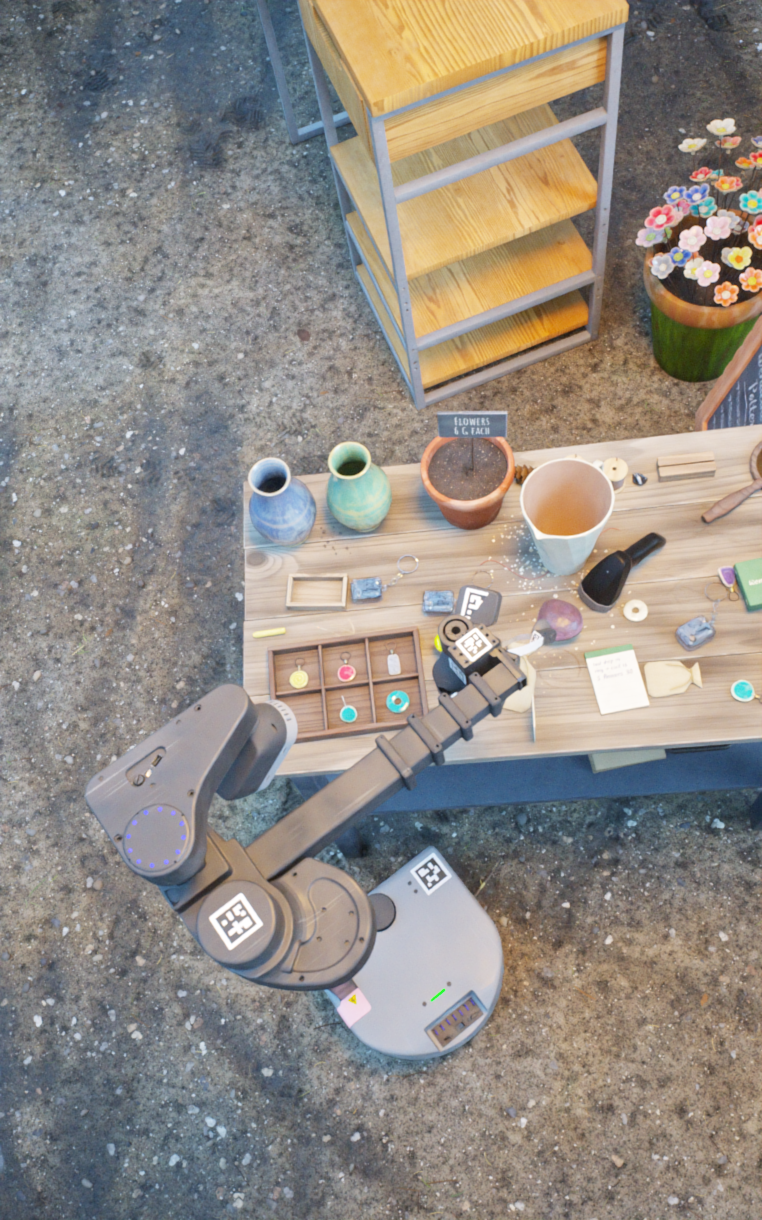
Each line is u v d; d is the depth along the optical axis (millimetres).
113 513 2982
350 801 1282
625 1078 2287
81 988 2497
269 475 1896
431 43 2136
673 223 2556
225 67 3588
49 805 2676
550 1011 2354
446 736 1303
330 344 3112
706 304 2657
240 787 1278
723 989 2330
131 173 3458
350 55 2151
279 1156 2311
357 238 2918
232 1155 2323
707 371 2856
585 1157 2240
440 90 2126
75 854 2620
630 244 3115
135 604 2864
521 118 2713
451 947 2274
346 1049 2376
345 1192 2270
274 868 1263
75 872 2603
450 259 2581
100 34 3723
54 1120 2395
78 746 2727
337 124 3414
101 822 1159
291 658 1910
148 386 3133
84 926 2551
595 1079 2293
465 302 2794
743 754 2225
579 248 2814
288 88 3517
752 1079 2257
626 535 1928
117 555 2928
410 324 2682
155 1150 2346
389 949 2288
